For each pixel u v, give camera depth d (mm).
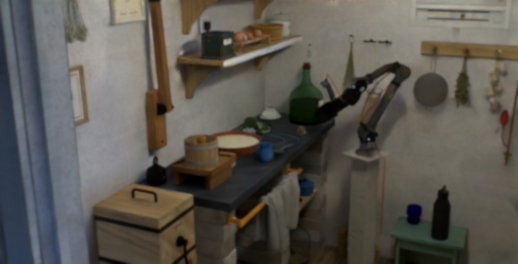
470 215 3199
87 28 2042
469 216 3203
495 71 2897
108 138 2218
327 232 3606
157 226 1933
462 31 2970
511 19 2860
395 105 3216
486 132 3048
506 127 3000
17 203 1019
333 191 3516
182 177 2407
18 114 973
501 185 3087
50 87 1018
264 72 3510
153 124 2420
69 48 1973
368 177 2851
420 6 3025
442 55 3042
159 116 2434
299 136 3042
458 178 3173
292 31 3357
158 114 2412
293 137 3026
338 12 3216
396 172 3314
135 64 2321
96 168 2173
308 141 2976
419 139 3209
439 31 3017
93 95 2112
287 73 3439
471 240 3233
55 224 1072
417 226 3214
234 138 2891
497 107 2994
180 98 2663
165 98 2386
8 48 939
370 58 3207
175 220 2021
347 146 3400
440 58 3051
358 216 2931
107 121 2202
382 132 3288
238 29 3122
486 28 2919
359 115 3319
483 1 2894
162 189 2168
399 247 3151
